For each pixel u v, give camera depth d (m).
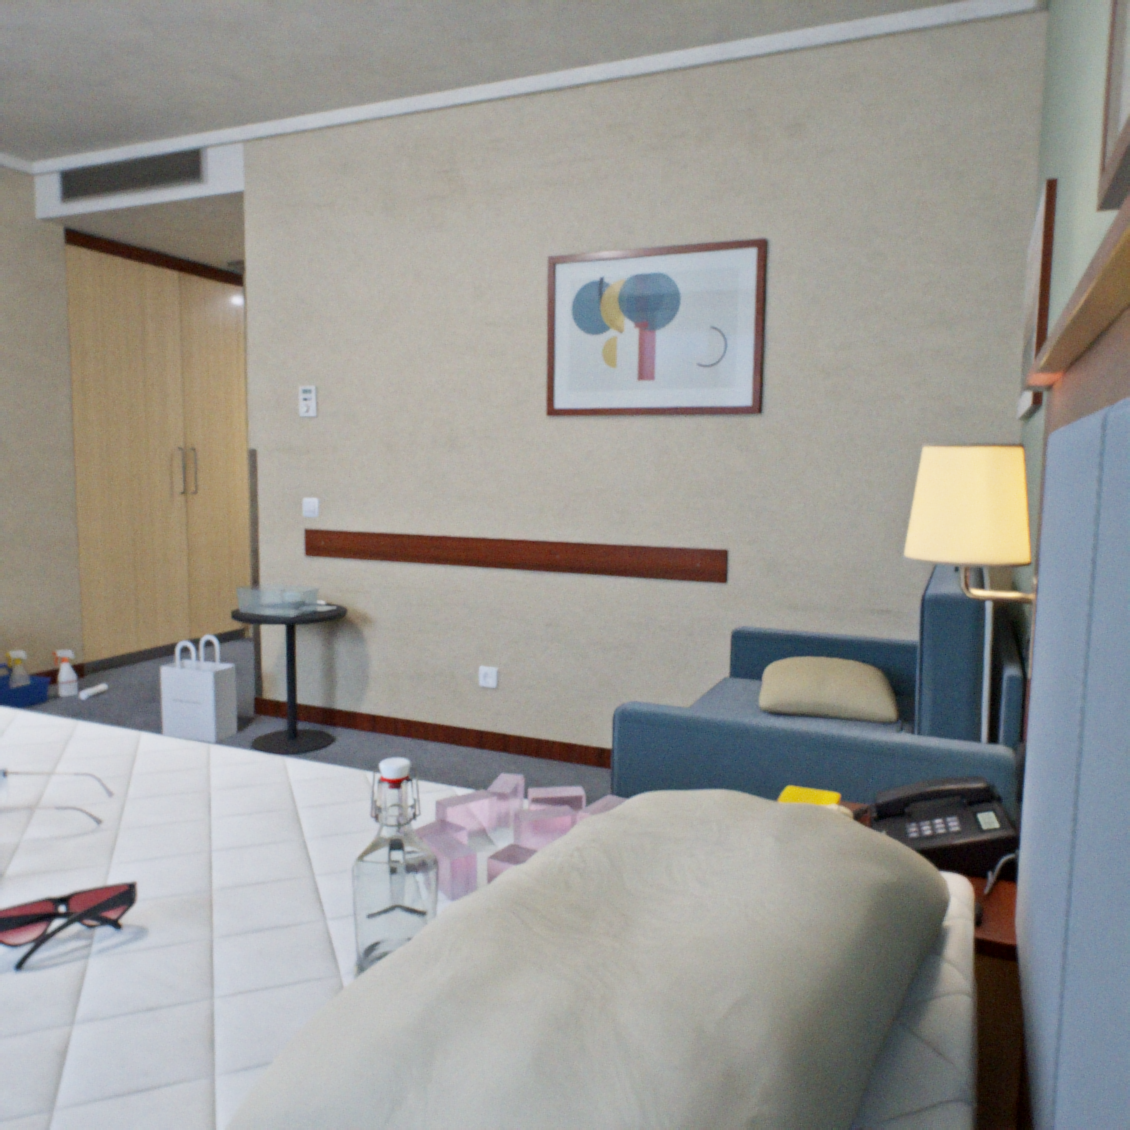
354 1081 0.594
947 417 2.924
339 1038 0.636
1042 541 1.045
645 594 3.389
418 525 3.757
